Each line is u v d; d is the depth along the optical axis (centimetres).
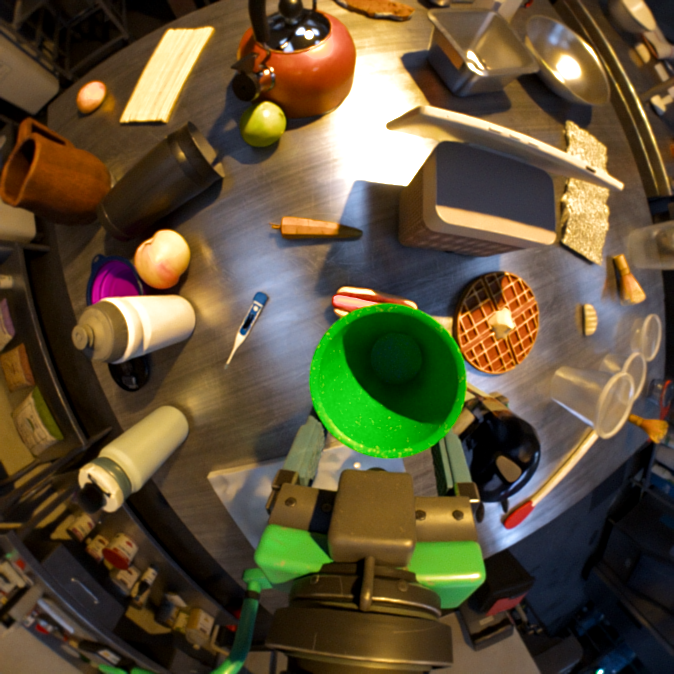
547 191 23.6
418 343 21.8
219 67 32.2
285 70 25.3
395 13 31.2
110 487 20.5
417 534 7.5
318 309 39.6
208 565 145.5
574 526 169.2
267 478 41.1
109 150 32.7
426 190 25.5
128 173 26.4
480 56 33.4
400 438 14.6
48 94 76.9
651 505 146.3
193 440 41.3
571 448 47.8
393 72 34.5
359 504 7.1
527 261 40.7
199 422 40.9
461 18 25.5
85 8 64.2
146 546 111.8
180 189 29.5
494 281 39.0
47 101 80.5
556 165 18.5
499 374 43.2
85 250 35.1
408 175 37.5
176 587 118.5
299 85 27.4
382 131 36.2
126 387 38.9
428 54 32.2
